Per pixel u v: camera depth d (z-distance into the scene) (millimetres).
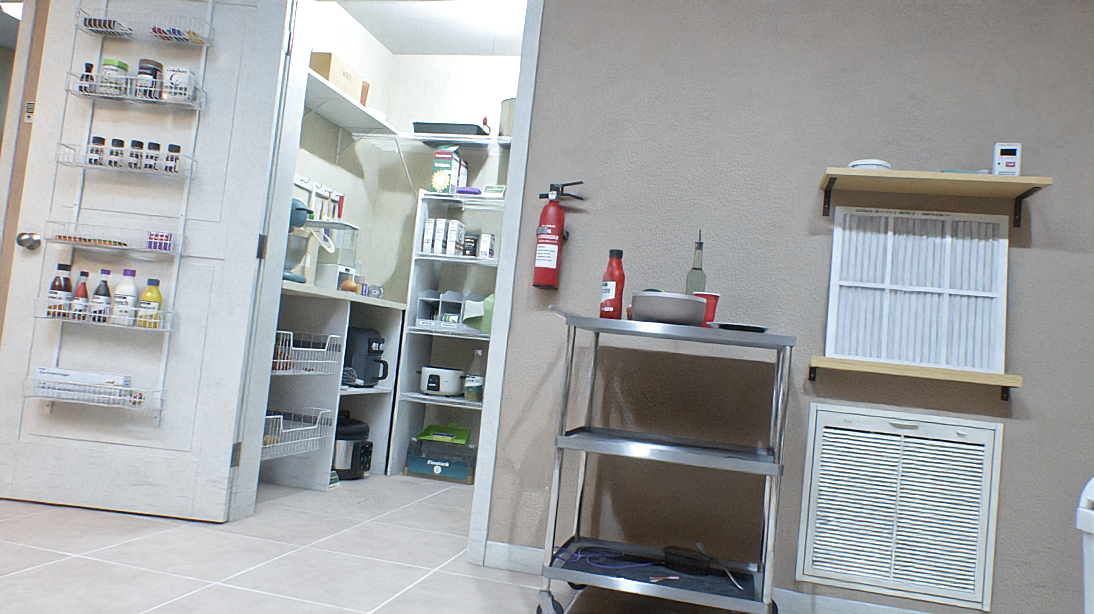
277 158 3005
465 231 4641
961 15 2484
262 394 3037
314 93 3726
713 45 2657
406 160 4763
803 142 2564
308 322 3719
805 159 2559
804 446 2490
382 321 4273
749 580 2299
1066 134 2389
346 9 4230
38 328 2918
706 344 2584
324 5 4046
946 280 2391
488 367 2732
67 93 2965
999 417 2370
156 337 2902
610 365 2651
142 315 2814
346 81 3787
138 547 2489
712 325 2202
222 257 2910
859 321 2434
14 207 3271
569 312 2456
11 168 3275
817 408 2478
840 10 2570
